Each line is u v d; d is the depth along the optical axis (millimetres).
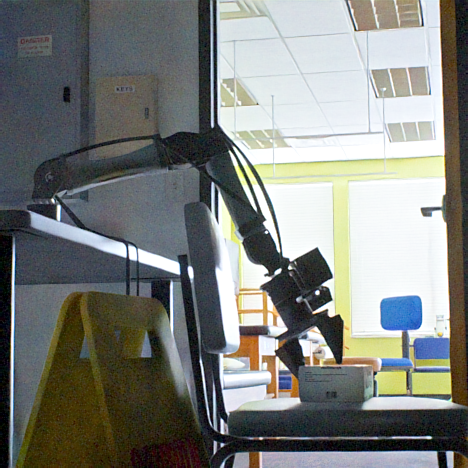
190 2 4275
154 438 1235
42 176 2134
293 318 2151
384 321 8571
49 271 2403
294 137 9313
